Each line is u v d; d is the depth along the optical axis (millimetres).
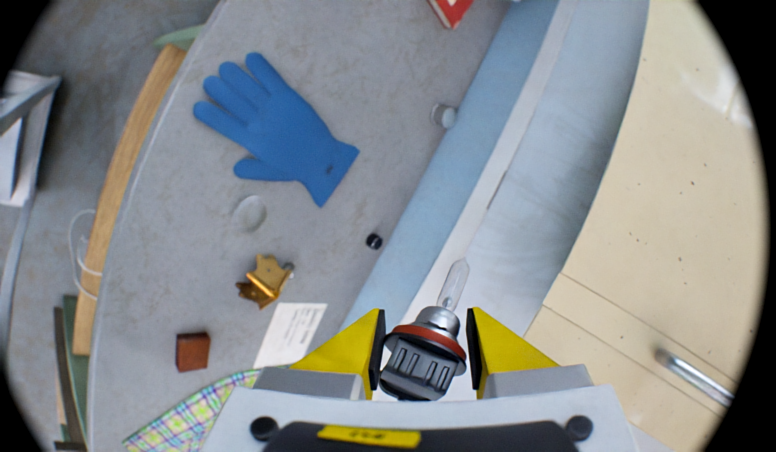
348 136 468
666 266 173
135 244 318
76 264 940
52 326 909
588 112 472
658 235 180
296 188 446
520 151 532
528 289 483
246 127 354
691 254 162
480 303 521
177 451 449
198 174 343
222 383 486
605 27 463
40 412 899
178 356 398
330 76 403
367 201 553
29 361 837
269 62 341
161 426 423
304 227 485
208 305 422
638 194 193
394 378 113
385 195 577
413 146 571
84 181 872
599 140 456
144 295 347
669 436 139
